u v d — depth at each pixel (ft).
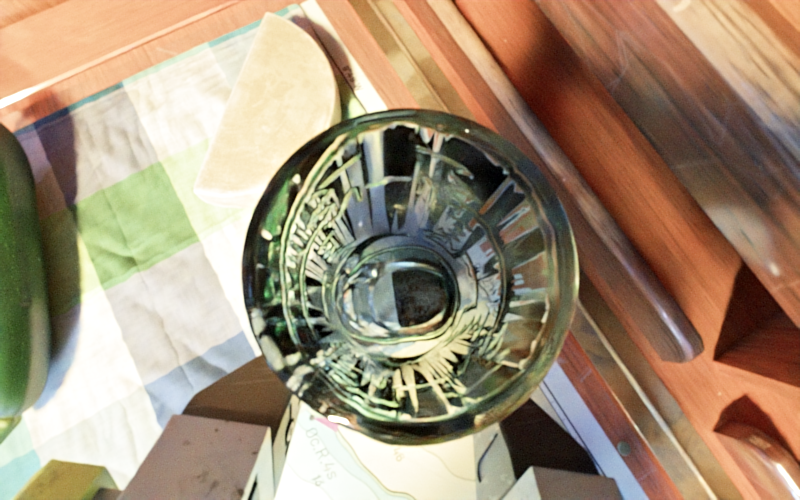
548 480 0.266
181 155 0.785
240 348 0.697
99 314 0.706
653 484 0.669
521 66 0.865
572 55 0.875
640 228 0.780
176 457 0.230
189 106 0.811
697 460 0.677
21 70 0.836
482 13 0.897
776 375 0.585
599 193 0.796
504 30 0.887
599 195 0.795
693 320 0.738
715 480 0.670
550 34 0.887
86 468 0.245
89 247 0.736
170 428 0.245
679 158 0.224
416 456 0.671
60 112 0.802
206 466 0.229
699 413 0.698
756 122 0.182
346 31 0.878
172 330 0.702
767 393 0.709
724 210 0.216
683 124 0.213
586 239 0.735
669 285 0.753
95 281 0.720
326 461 0.666
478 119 0.831
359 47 0.868
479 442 0.385
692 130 0.210
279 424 0.295
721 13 0.179
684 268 0.762
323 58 0.738
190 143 0.791
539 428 0.347
